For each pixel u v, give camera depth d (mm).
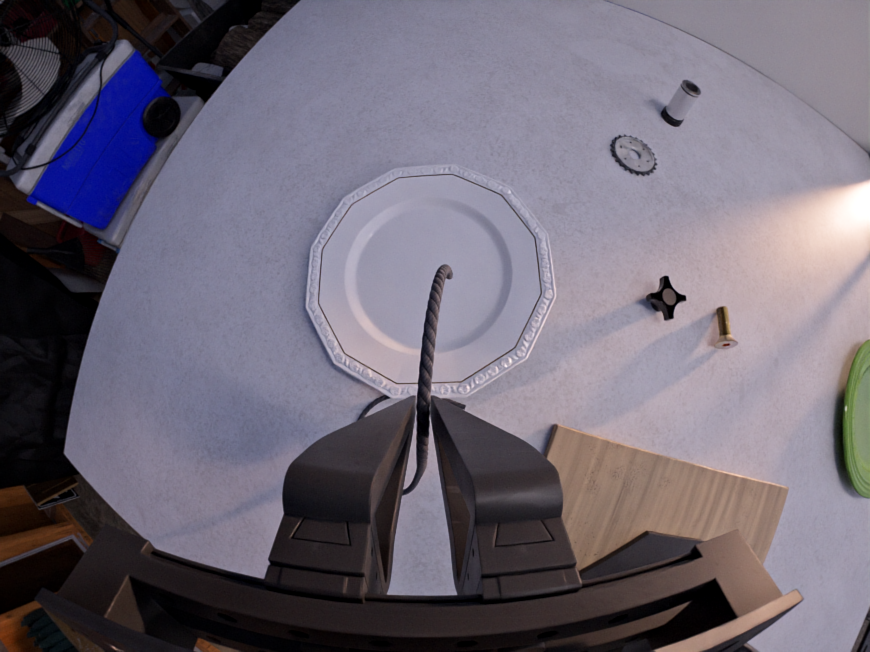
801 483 292
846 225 360
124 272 411
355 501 64
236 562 321
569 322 358
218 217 413
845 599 229
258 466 345
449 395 329
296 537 58
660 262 366
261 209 409
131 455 353
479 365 335
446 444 101
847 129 392
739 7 343
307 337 371
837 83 330
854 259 347
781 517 286
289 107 447
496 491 66
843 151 393
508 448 83
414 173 379
